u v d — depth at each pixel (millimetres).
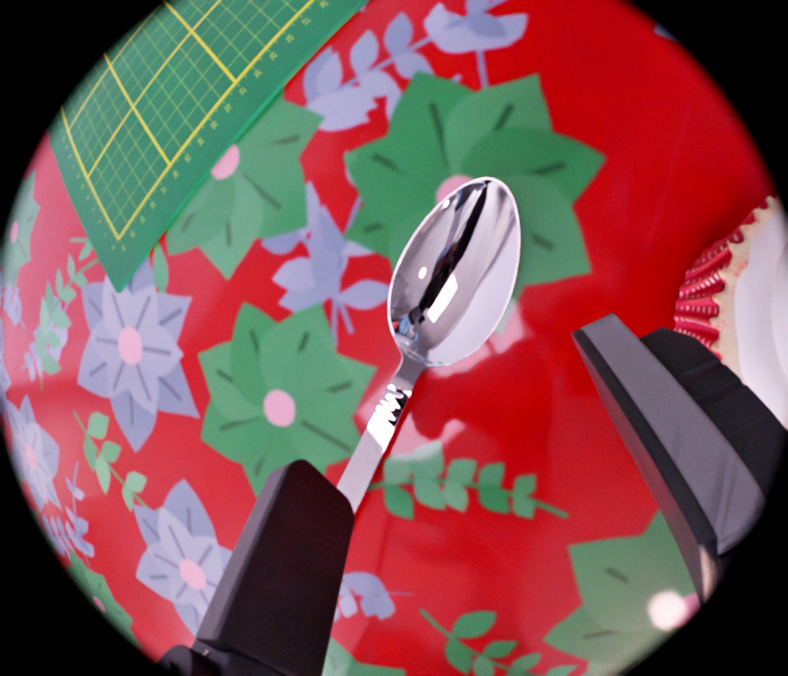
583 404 119
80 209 178
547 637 128
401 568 143
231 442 161
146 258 168
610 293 114
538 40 112
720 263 81
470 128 121
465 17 118
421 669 145
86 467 199
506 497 129
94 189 173
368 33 128
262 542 58
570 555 124
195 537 175
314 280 143
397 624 146
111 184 169
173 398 170
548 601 127
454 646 140
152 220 162
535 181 117
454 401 131
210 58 146
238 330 155
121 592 205
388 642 148
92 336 185
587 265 115
